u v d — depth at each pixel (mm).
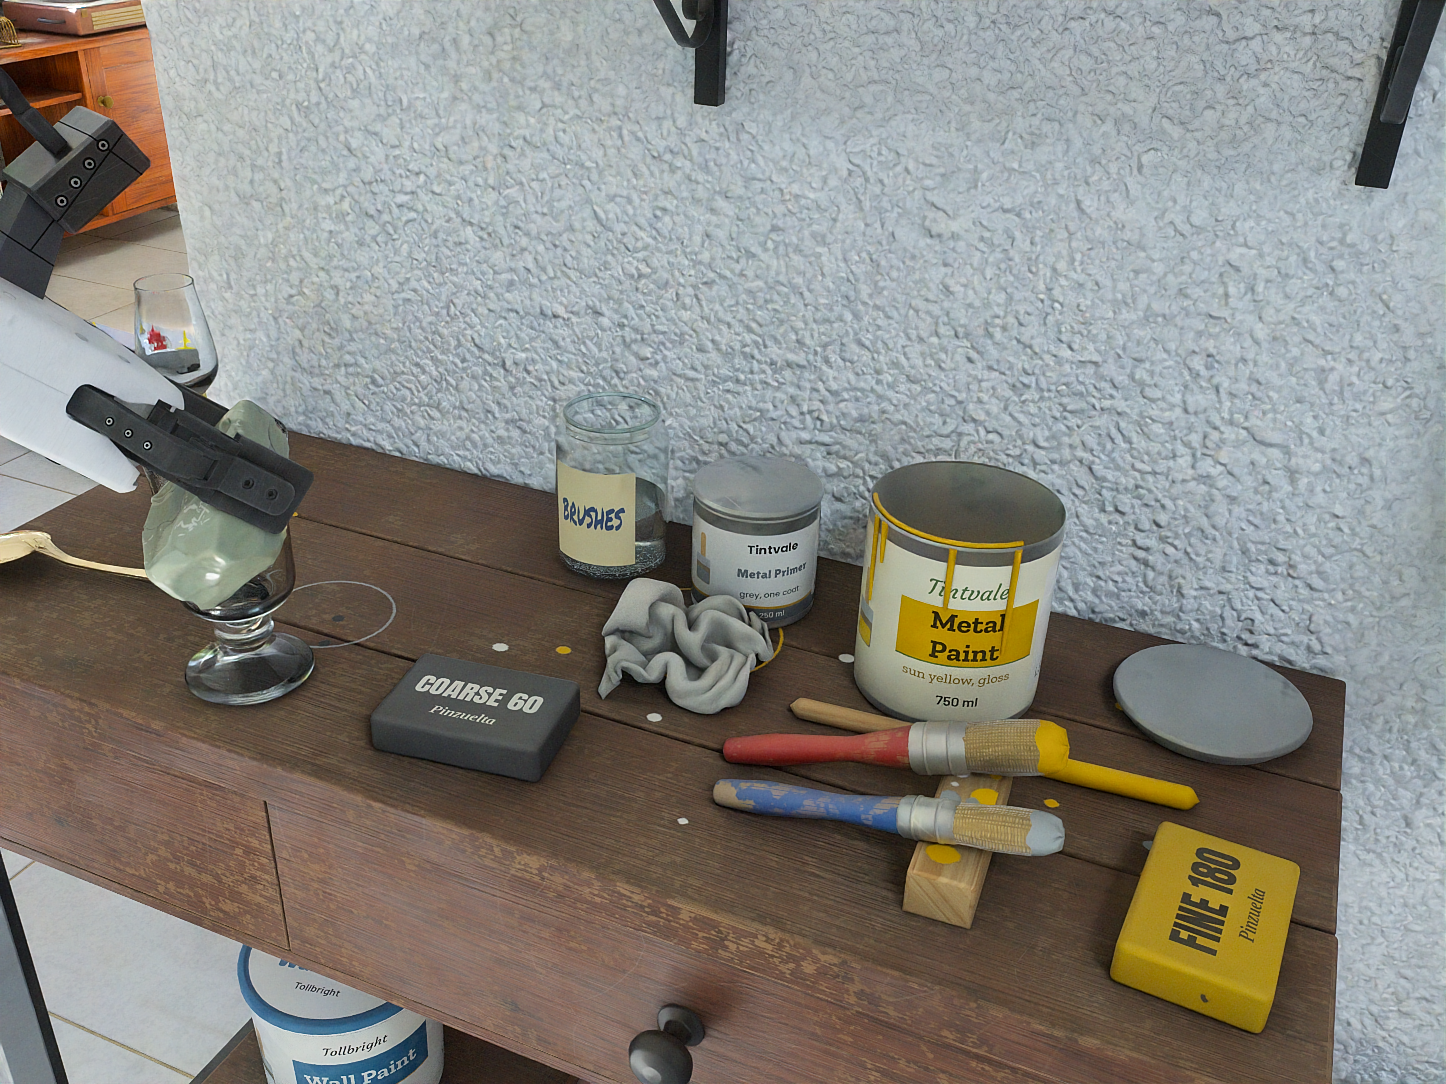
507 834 679
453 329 995
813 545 842
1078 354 816
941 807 633
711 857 669
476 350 995
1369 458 773
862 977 615
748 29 810
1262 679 792
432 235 966
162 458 514
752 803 682
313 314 1043
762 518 807
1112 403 820
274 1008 1107
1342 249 732
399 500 990
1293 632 837
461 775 718
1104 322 800
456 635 836
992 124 776
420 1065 1178
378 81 928
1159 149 748
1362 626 818
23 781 859
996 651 736
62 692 772
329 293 1027
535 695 741
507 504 990
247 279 1055
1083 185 771
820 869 664
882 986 612
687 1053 673
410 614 855
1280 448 792
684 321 913
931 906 633
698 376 928
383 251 990
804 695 792
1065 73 750
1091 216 776
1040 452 853
